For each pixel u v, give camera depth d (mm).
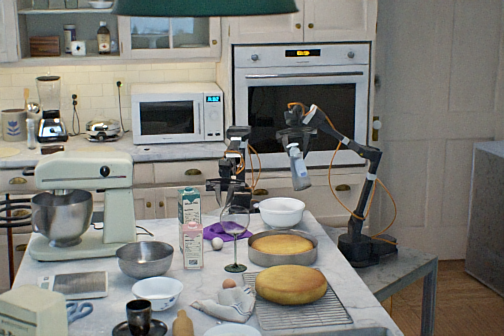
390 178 4683
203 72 4555
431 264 2866
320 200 4239
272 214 2744
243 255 2539
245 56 3966
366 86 4115
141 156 3978
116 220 2536
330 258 2506
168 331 2003
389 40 4463
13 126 4278
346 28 4008
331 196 4244
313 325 1988
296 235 2622
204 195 4117
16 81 4394
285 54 3997
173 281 2200
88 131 4294
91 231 2791
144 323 1939
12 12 3969
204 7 1202
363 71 4090
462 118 4619
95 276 2314
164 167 4037
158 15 1212
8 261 4042
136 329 1941
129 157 2547
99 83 4473
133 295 2230
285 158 4146
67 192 2503
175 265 2457
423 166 4683
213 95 4165
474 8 4453
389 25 4440
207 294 2232
